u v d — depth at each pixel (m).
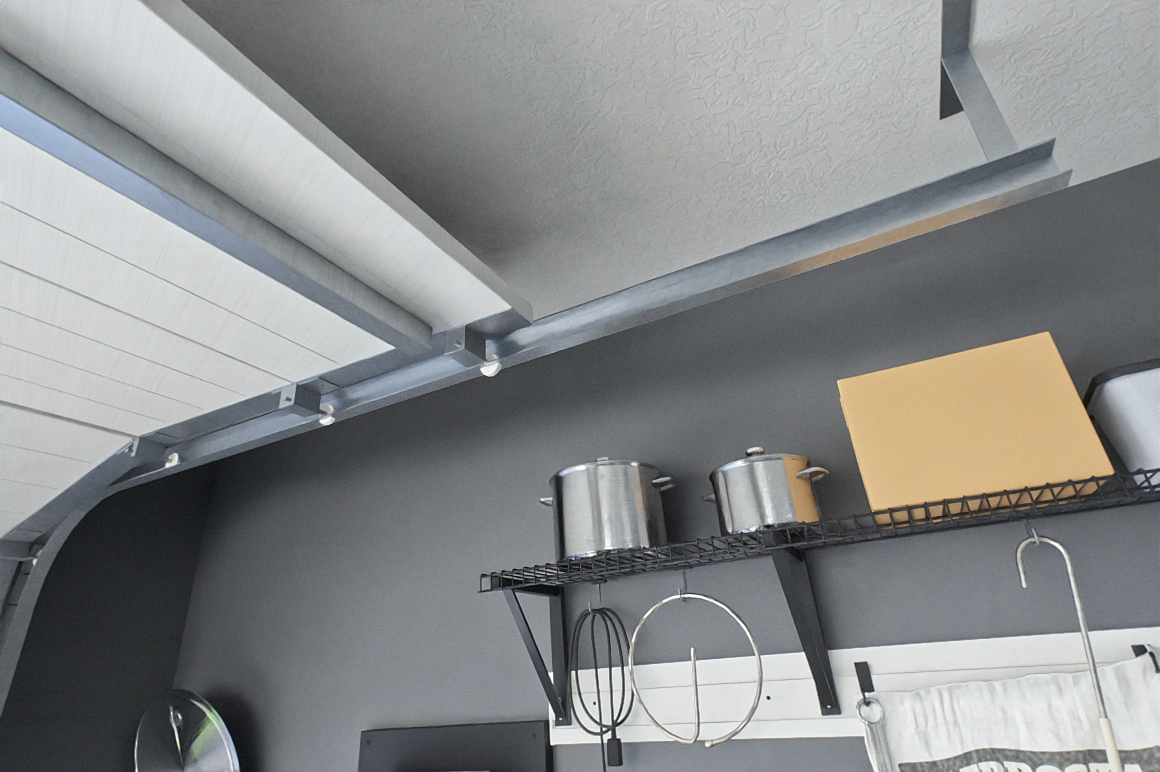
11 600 1.798
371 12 0.924
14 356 1.222
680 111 1.124
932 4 0.978
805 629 1.190
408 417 2.113
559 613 1.557
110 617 2.076
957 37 1.027
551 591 1.549
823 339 1.528
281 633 2.036
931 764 1.119
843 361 1.486
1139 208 1.314
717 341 1.662
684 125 1.153
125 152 0.740
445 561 1.829
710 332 1.682
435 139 1.142
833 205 1.387
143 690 2.108
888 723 1.169
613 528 1.299
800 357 1.539
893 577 1.284
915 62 1.070
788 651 1.326
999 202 0.915
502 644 1.647
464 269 1.040
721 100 1.109
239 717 1.992
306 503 2.200
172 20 0.643
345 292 1.009
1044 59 1.086
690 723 1.350
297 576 2.093
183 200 0.792
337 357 1.295
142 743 1.978
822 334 1.534
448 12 0.932
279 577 2.132
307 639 1.974
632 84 1.066
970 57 1.036
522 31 0.966
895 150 1.251
